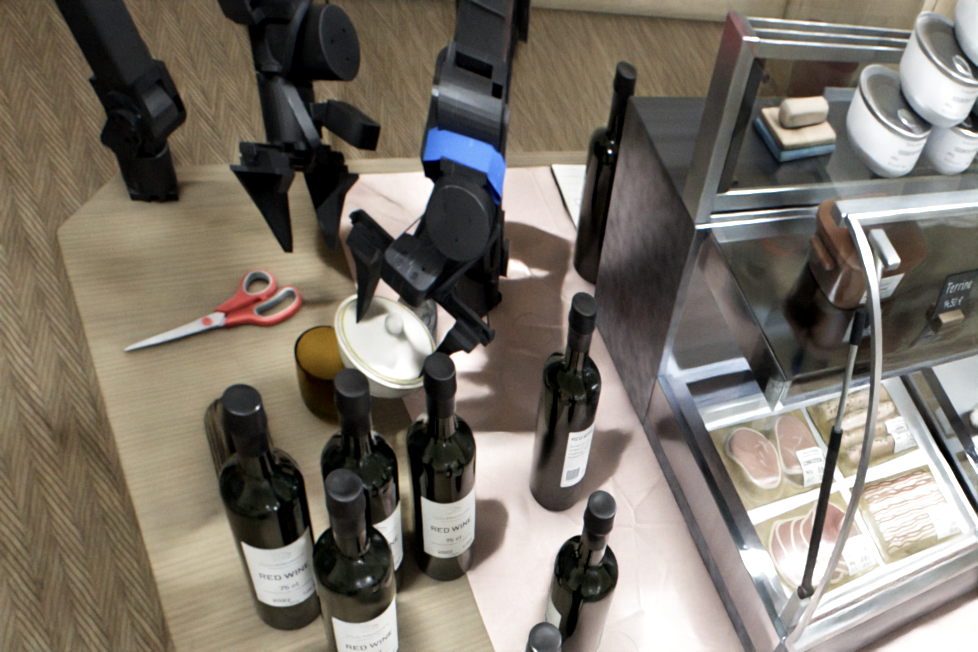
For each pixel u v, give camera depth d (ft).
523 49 8.546
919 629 4.409
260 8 2.836
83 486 5.163
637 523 3.927
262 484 2.553
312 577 2.958
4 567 4.817
